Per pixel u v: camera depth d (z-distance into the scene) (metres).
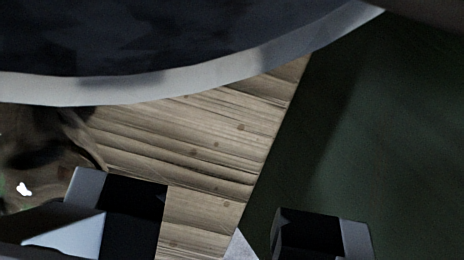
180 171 0.425
